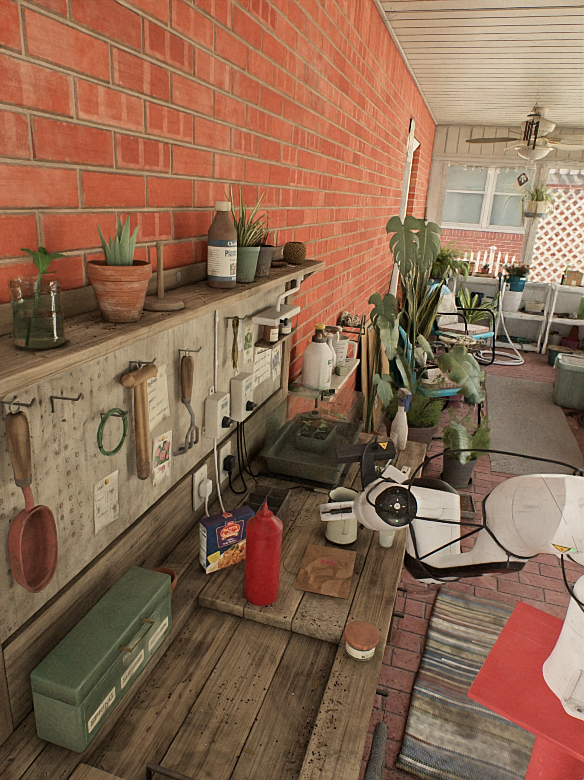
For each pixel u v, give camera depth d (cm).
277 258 193.6
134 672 101.5
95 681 89.0
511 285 706.9
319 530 151.8
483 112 597.9
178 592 125.3
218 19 131.7
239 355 166.9
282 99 179.8
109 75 97.7
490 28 314.5
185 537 145.2
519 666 113.9
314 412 178.6
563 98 497.3
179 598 123.5
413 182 594.2
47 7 82.2
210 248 129.4
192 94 125.6
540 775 115.9
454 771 180.3
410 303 463.9
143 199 113.3
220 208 127.2
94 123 96.3
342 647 112.8
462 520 325.6
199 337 139.0
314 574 133.6
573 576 281.7
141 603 102.7
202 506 154.4
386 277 482.3
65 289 95.2
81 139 93.3
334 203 266.3
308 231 231.0
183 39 118.8
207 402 147.6
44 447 90.4
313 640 118.1
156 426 124.9
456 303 732.0
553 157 682.2
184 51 119.6
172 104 118.9
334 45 227.6
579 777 112.7
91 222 99.0
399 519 94.7
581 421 488.5
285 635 119.0
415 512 95.0
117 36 98.2
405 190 590.0
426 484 100.9
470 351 488.1
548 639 121.6
